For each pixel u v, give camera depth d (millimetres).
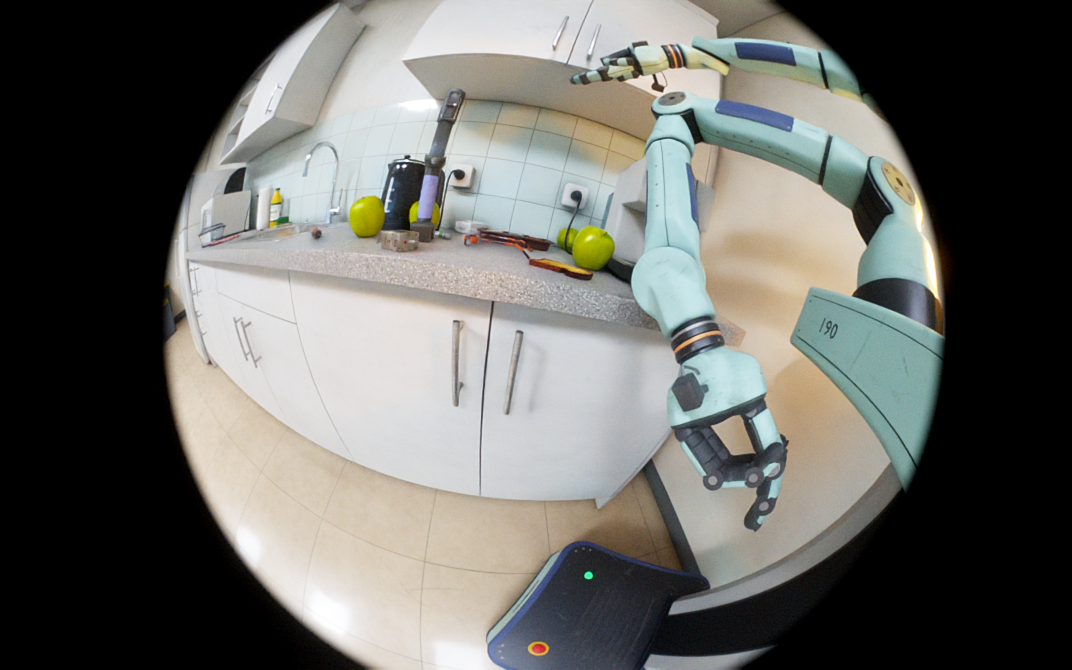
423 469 528
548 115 633
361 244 299
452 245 418
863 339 57
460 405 424
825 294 121
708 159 735
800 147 108
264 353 303
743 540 324
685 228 230
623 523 709
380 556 330
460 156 669
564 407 451
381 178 640
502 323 359
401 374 379
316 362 344
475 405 427
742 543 319
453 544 502
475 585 376
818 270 337
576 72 366
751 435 138
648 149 281
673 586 286
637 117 537
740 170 606
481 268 285
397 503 560
